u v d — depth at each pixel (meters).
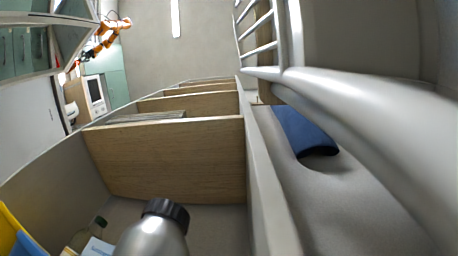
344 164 0.517
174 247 0.114
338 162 0.536
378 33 0.170
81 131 0.325
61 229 0.187
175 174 0.368
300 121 0.646
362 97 0.056
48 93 0.550
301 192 0.431
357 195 0.365
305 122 0.624
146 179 0.379
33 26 0.293
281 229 0.087
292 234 0.081
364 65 0.197
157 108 0.651
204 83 1.229
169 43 1.971
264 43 0.437
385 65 0.192
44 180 0.181
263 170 0.148
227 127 0.317
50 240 0.141
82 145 0.328
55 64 0.566
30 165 0.148
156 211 0.147
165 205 0.158
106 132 0.325
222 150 0.338
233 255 0.274
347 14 0.166
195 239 0.315
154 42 1.953
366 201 0.333
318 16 0.174
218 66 2.119
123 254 0.086
